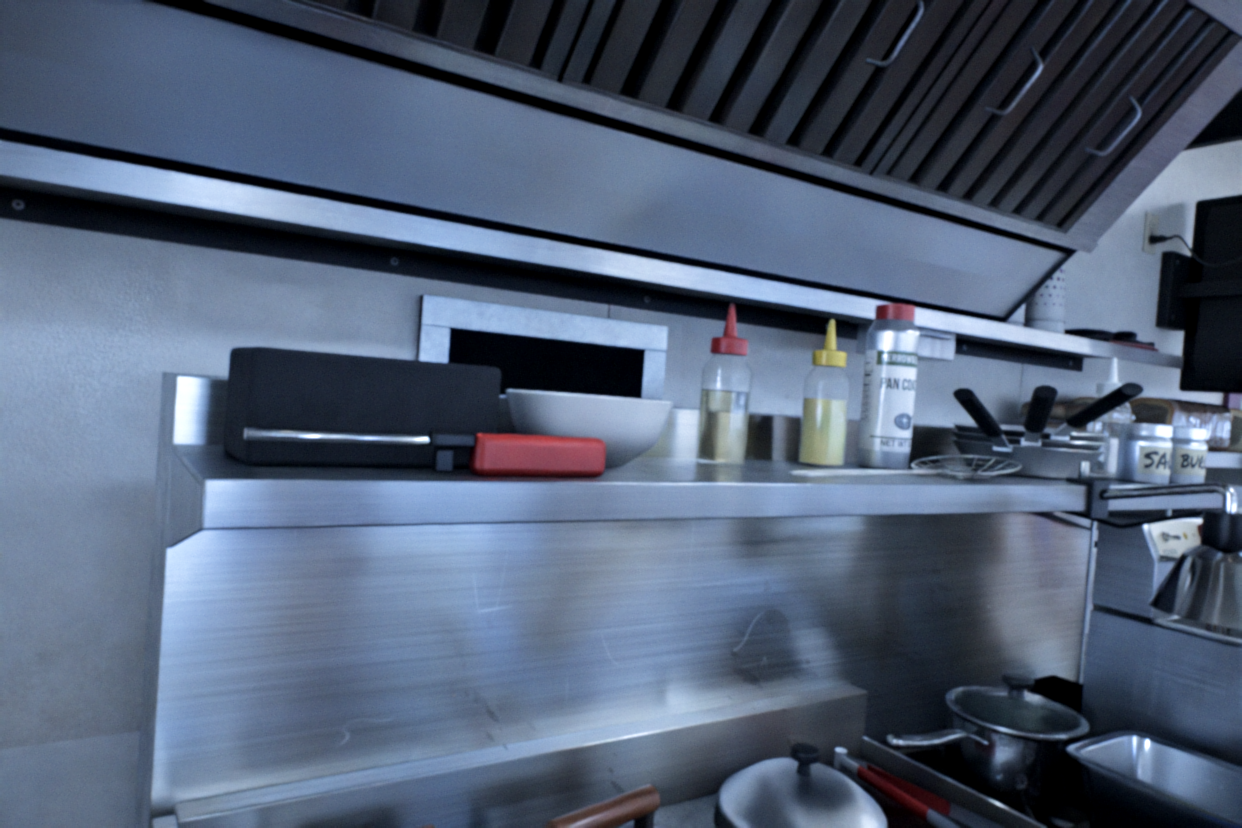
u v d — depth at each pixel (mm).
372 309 1218
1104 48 1157
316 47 826
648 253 1465
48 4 725
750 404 1616
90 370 1037
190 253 1088
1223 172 2589
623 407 764
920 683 1306
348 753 831
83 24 745
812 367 1699
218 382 748
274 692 790
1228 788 998
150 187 846
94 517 1049
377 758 847
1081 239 1466
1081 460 1132
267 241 1130
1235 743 1052
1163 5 1137
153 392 1075
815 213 1240
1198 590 925
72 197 1008
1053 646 1502
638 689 1016
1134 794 954
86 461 1041
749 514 761
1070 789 1084
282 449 613
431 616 869
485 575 899
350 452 641
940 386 1920
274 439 571
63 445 1027
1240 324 2318
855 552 1208
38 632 1025
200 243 1087
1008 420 2068
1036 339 1684
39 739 1032
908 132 1143
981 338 1890
